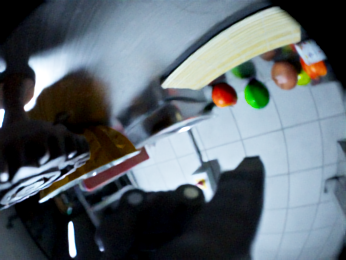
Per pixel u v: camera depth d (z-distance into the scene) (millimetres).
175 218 51
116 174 654
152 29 56
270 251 468
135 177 1204
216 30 60
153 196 53
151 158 920
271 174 397
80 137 55
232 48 84
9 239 498
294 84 101
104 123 233
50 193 124
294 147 282
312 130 191
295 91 190
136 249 65
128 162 714
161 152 824
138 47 74
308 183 255
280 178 367
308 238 243
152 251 75
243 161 51
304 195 278
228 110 438
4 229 493
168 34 65
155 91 190
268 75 203
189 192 55
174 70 130
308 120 193
